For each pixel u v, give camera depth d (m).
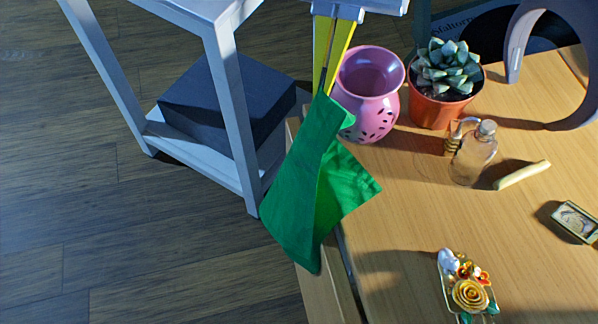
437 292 0.542
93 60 1.181
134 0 0.870
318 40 0.462
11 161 1.542
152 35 1.808
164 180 1.489
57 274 1.350
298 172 0.548
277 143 1.364
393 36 1.766
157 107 1.444
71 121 1.615
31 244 1.398
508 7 1.151
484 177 0.614
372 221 0.587
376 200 0.602
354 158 0.633
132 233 1.402
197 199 1.451
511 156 0.628
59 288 1.330
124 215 1.433
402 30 1.779
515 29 0.635
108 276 1.340
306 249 0.617
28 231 1.419
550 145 0.634
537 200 0.595
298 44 1.765
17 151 1.561
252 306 1.282
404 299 0.539
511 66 0.671
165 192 1.467
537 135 0.643
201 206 1.439
